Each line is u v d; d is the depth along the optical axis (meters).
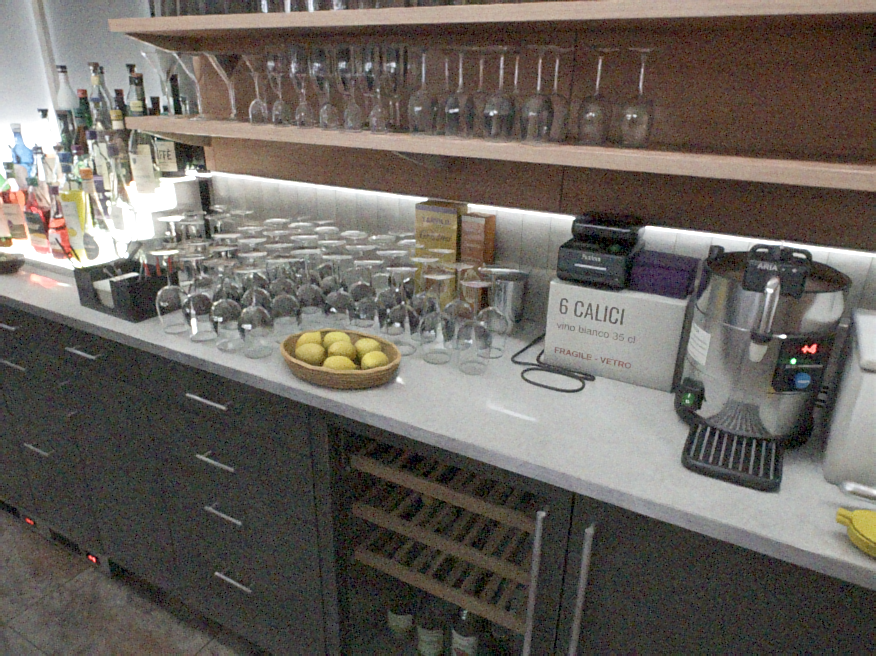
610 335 1.283
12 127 2.021
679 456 1.049
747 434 1.059
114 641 1.839
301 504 1.404
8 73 2.148
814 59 1.143
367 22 1.269
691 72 1.248
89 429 1.783
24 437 2.021
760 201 1.264
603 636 1.097
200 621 1.912
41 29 2.212
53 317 1.633
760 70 1.190
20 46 2.163
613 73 1.320
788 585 0.895
